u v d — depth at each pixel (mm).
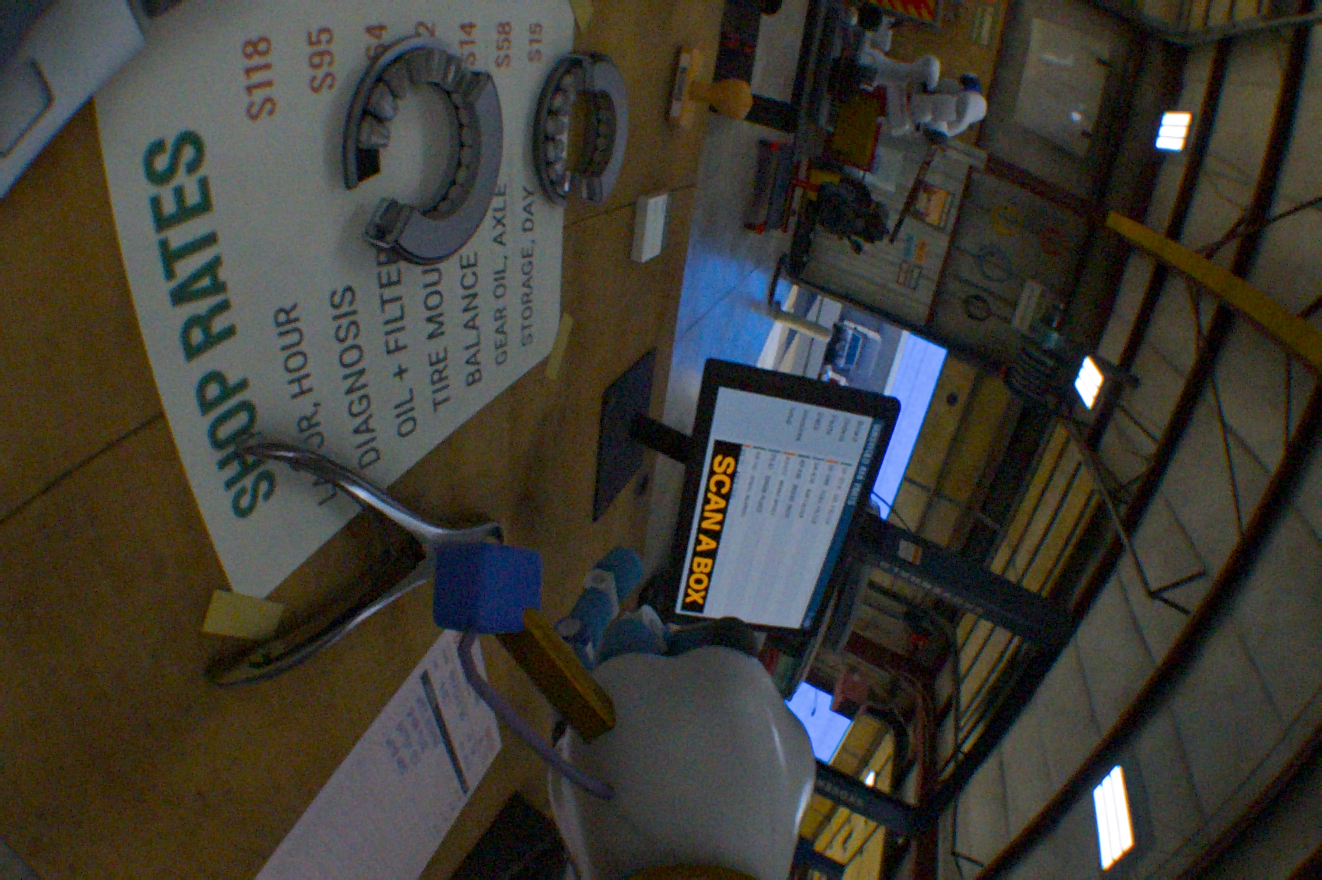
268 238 176
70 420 116
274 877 247
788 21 3927
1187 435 3922
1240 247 3215
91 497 128
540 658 131
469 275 299
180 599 172
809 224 6777
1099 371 4460
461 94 229
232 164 151
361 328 236
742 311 5350
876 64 2277
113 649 142
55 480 113
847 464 497
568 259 396
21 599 103
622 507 684
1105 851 2528
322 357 219
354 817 318
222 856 207
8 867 471
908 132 1758
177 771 177
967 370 7053
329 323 217
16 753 99
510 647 130
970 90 1908
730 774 131
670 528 5151
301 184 182
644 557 4565
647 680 147
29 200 86
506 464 400
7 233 82
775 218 4734
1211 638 3055
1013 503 7512
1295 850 1585
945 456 7616
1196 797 2672
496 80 266
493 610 118
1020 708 4461
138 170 119
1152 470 4372
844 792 5945
